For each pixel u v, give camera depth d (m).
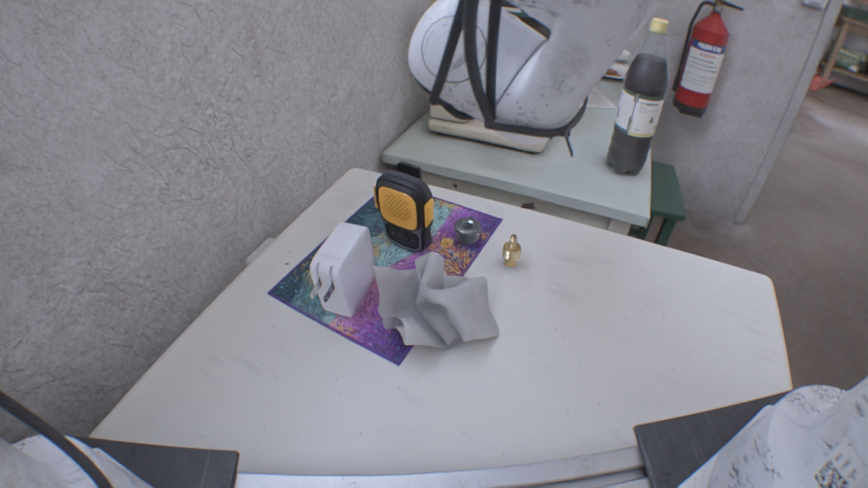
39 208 0.301
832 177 2.211
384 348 0.382
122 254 0.400
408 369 0.366
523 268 0.459
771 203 1.974
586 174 0.813
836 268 1.579
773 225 1.828
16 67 0.249
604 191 0.768
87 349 0.376
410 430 0.322
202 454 0.256
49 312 0.328
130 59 0.347
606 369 0.359
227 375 0.357
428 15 0.246
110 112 0.345
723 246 1.717
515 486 0.251
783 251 1.680
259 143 0.562
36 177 0.292
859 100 3.558
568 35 0.195
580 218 0.809
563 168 0.829
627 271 0.452
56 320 0.337
